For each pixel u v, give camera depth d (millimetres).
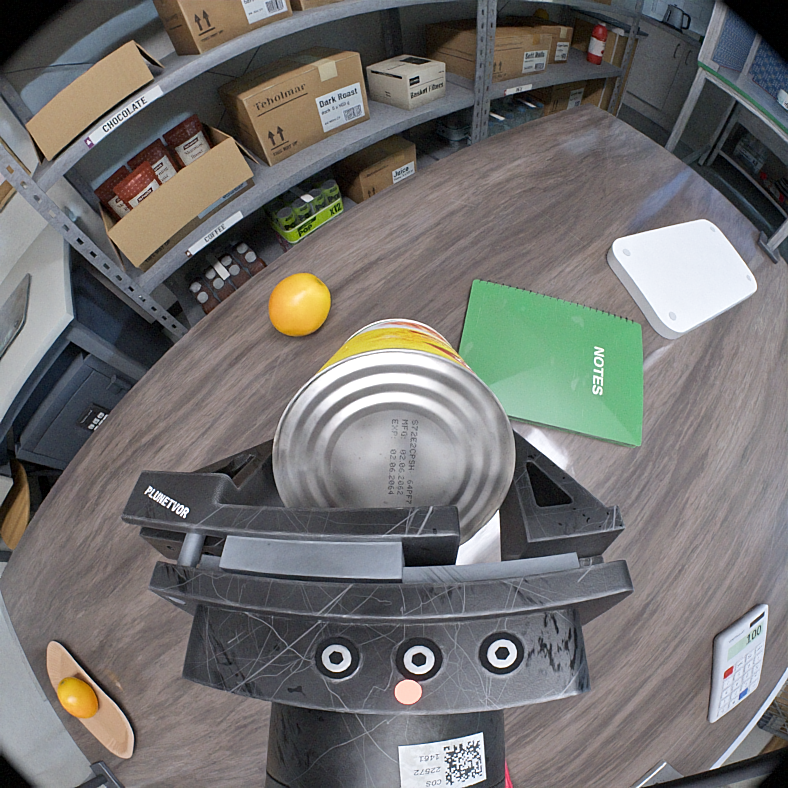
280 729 50
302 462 108
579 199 426
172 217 634
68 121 285
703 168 1451
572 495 99
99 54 337
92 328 663
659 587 274
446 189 443
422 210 433
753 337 340
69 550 335
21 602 310
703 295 343
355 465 109
